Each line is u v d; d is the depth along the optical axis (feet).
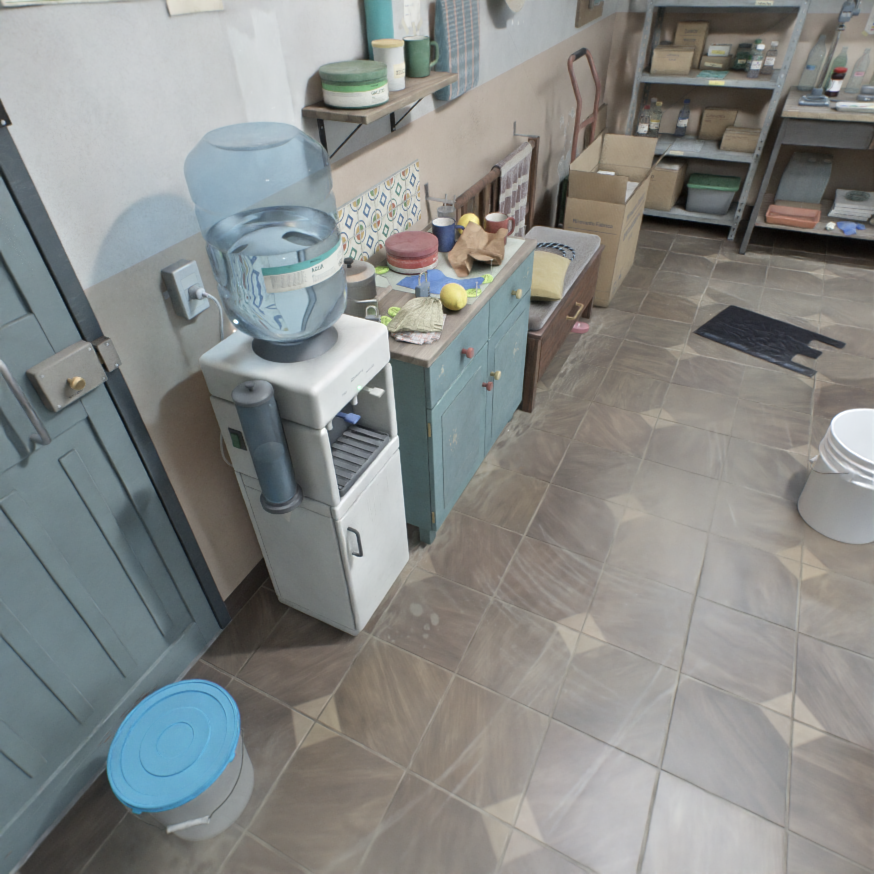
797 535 7.002
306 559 5.558
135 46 3.774
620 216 9.970
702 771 5.144
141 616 5.230
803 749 5.266
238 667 5.943
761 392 9.039
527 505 7.448
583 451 8.163
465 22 6.878
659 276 11.939
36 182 3.474
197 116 4.291
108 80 3.681
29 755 4.593
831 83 11.197
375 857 4.738
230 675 5.892
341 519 4.947
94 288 3.949
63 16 3.382
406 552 6.503
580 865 4.676
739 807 4.950
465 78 7.178
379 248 6.855
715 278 11.798
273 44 4.731
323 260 3.900
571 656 5.945
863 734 5.354
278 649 6.074
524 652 5.978
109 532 4.644
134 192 4.017
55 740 4.794
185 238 4.474
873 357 9.635
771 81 11.280
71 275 3.789
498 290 6.349
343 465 5.043
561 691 5.678
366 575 5.708
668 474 7.793
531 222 10.257
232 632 6.234
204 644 6.074
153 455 4.766
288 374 4.224
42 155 3.465
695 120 13.139
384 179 6.601
